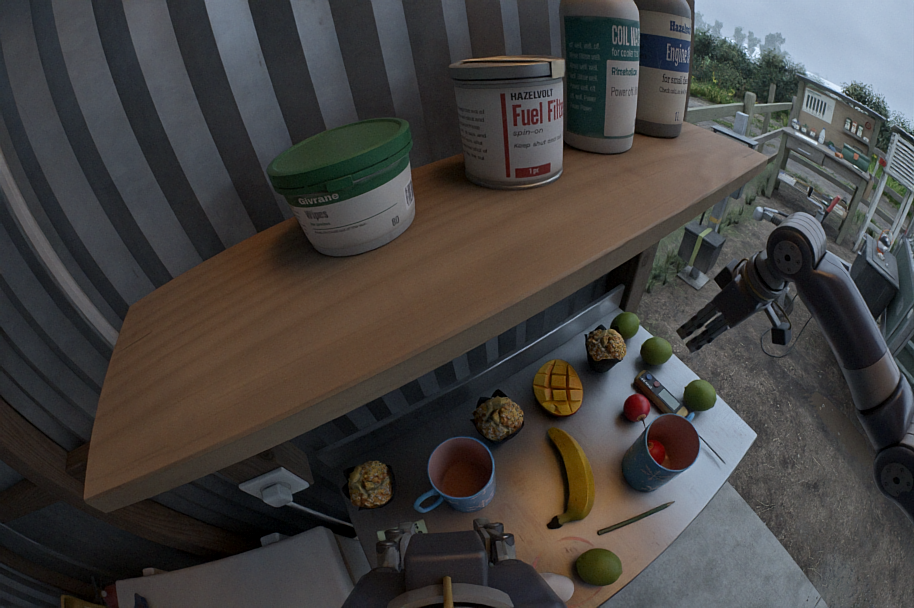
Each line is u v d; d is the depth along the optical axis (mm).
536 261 189
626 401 533
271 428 138
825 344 1274
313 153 197
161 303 227
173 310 215
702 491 404
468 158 264
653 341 583
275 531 754
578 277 187
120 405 148
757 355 1408
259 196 305
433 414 598
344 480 538
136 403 149
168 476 120
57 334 222
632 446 456
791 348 1342
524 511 461
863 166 1325
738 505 912
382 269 205
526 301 174
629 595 812
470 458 525
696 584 745
